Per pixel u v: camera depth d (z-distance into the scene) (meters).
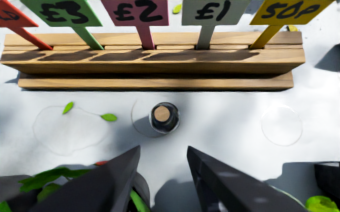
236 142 0.242
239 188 0.060
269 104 0.251
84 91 0.264
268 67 0.219
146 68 0.227
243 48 0.209
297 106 0.249
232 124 0.247
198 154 0.095
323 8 0.142
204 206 0.083
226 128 0.246
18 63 0.215
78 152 0.247
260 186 0.061
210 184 0.075
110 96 0.261
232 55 0.207
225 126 0.247
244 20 0.278
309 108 0.248
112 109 0.257
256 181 0.065
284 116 0.247
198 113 0.252
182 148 0.243
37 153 0.248
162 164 0.240
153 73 0.245
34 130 0.255
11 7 0.145
